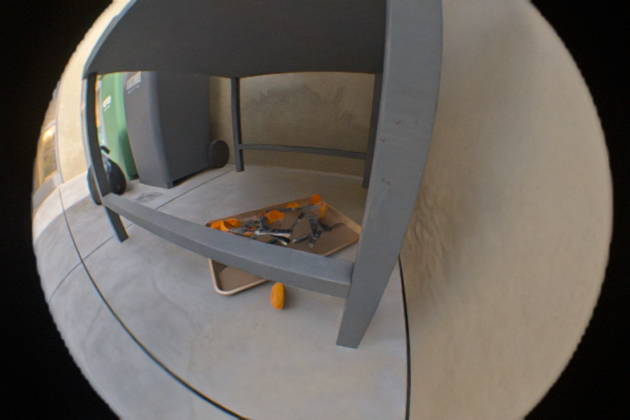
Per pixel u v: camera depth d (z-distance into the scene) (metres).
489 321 0.114
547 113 0.067
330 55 0.551
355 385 0.217
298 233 0.583
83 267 0.276
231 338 0.272
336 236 0.580
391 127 0.122
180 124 0.807
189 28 0.246
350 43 0.426
